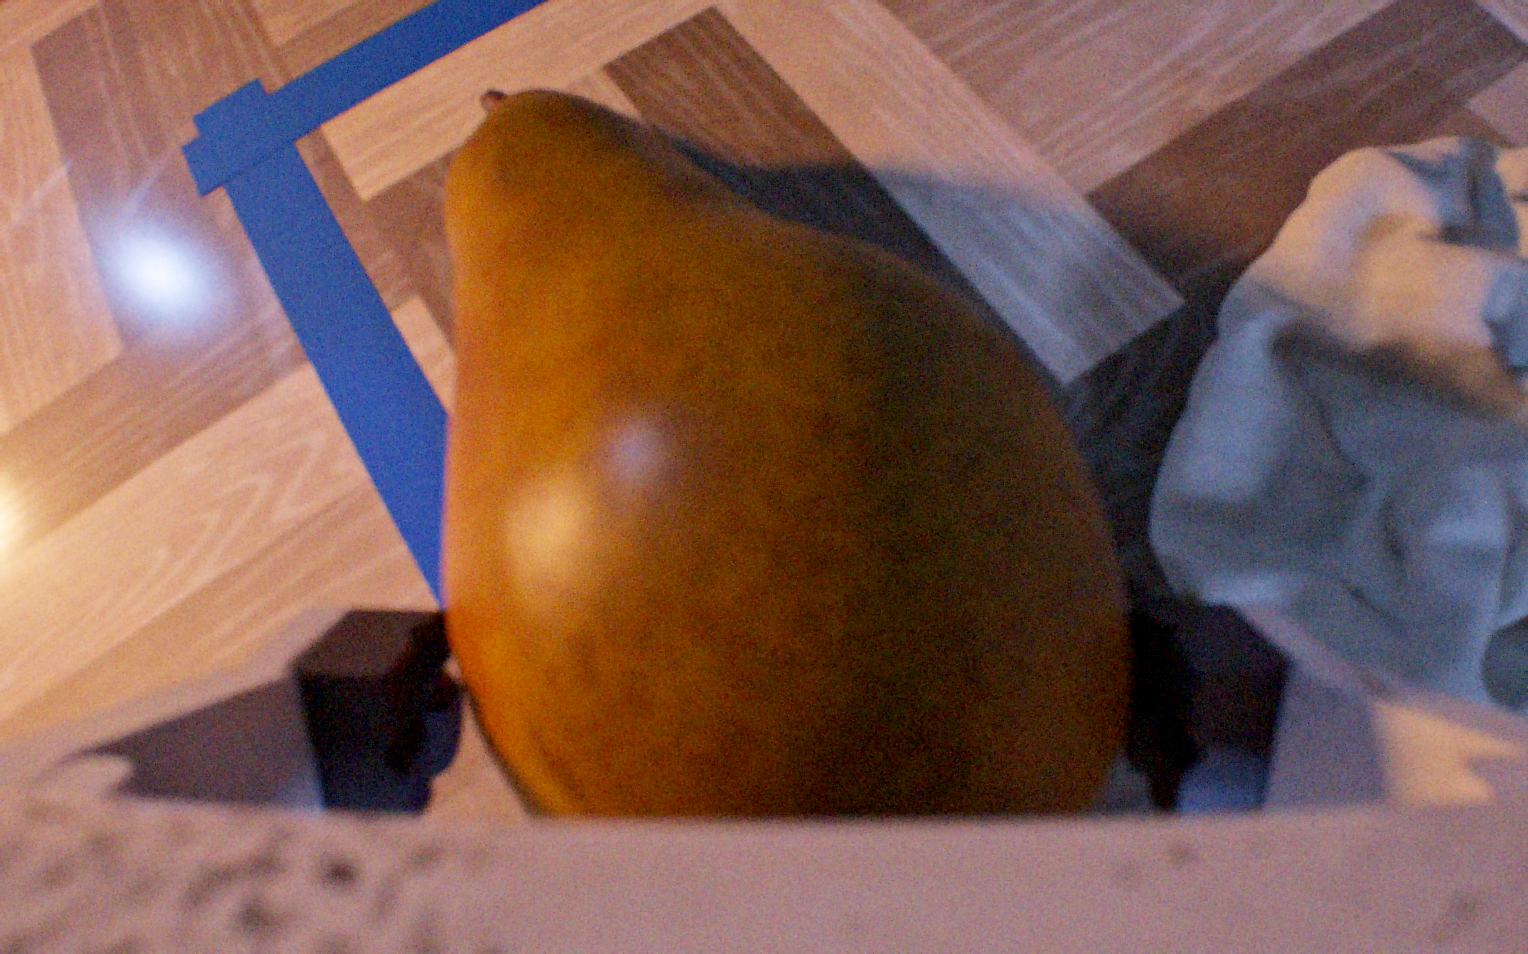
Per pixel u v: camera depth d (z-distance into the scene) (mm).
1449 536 111
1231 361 134
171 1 204
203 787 71
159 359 166
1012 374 81
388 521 151
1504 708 105
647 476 70
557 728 71
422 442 155
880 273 84
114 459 159
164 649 145
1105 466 145
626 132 119
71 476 159
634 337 79
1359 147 164
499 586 75
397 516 151
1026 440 77
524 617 73
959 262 161
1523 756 60
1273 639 83
